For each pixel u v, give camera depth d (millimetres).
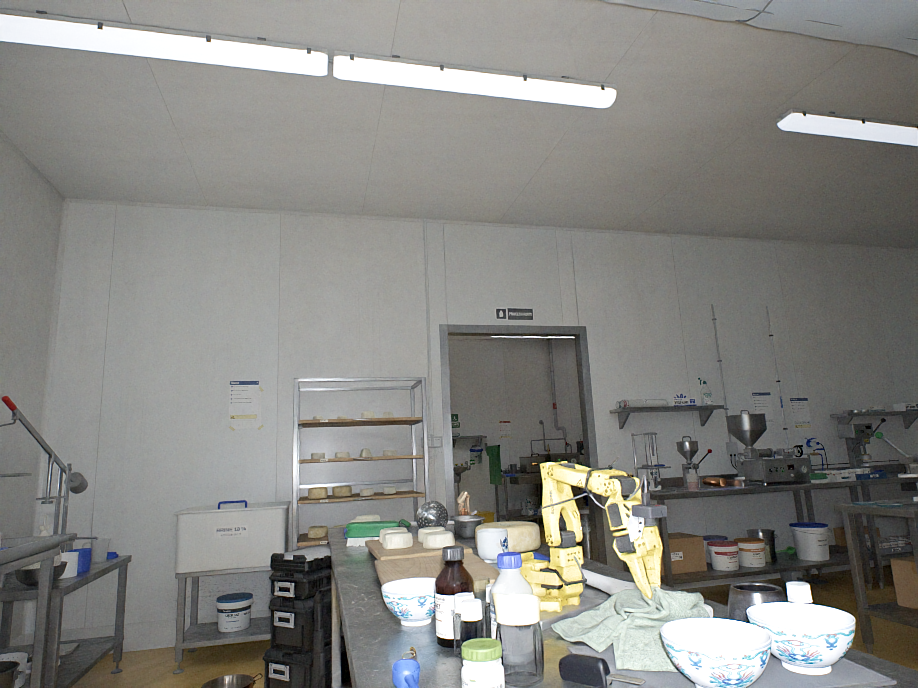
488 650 658
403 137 3682
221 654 3650
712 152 4041
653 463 4535
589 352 5073
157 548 3974
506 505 9018
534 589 1026
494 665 659
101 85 3055
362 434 4462
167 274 4350
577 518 1022
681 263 5497
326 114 3403
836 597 4326
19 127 3386
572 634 876
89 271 4222
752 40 2939
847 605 4101
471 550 1608
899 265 6174
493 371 10058
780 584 4814
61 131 3446
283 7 2593
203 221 4493
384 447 4483
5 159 3459
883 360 5859
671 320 5343
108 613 3830
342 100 3279
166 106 3263
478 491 9575
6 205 3474
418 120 3505
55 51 2794
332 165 3987
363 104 3324
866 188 4725
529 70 3095
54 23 2552
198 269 4412
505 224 5118
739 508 5124
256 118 3410
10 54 2799
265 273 4529
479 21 2731
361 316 4645
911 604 3133
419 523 2154
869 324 5909
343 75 2924
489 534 1539
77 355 4093
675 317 5360
